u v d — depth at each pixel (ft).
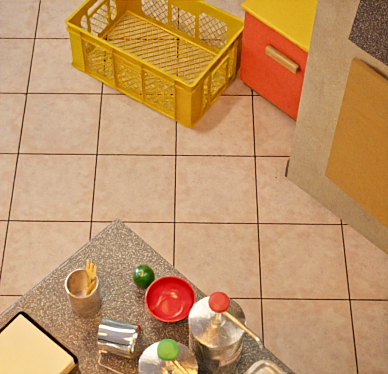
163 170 10.974
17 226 10.520
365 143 9.069
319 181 10.391
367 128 8.896
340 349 9.596
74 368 6.318
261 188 10.809
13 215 10.609
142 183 10.863
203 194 10.765
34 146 11.199
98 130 11.346
